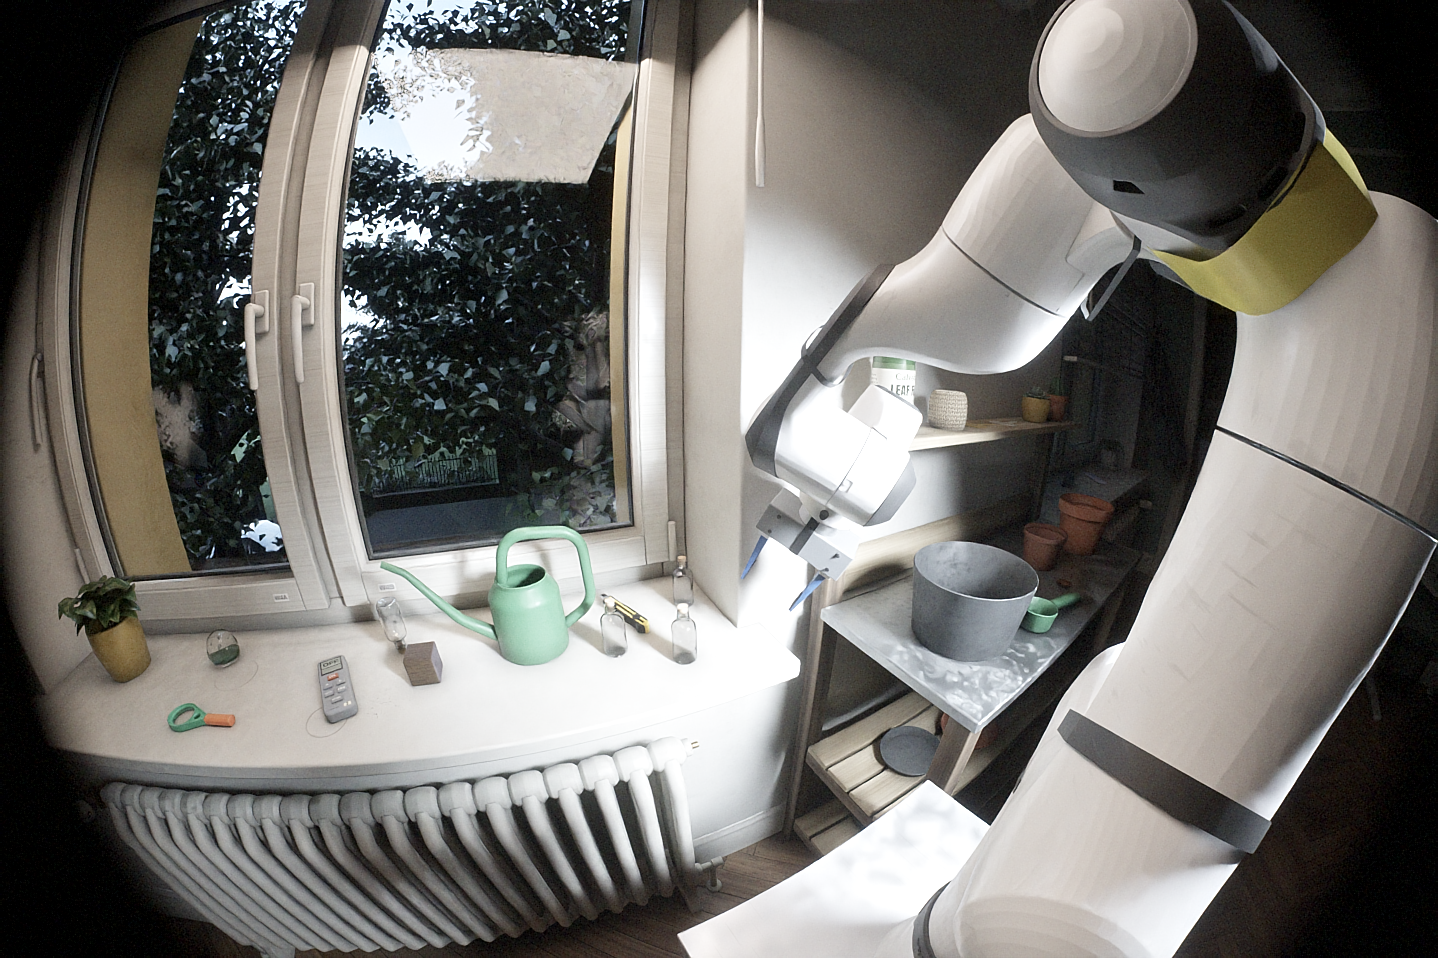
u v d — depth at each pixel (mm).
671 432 865
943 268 241
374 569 617
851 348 323
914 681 556
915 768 757
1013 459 1105
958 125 754
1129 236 152
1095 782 104
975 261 225
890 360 645
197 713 269
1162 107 65
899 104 667
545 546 777
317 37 311
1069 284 196
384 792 417
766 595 763
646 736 711
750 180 575
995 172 190
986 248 210
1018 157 175
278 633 517
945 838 383
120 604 256
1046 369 1120
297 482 526
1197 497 115
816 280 668
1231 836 53
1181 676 95
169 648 347
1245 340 91
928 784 472
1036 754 178
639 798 566
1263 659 67
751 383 654
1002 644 564
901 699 984
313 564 549
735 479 696
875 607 750
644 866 792
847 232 675
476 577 713
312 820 327
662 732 726
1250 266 71
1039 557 834
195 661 359
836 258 676
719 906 765
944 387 877
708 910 752
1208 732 77
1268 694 63
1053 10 777
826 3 539
